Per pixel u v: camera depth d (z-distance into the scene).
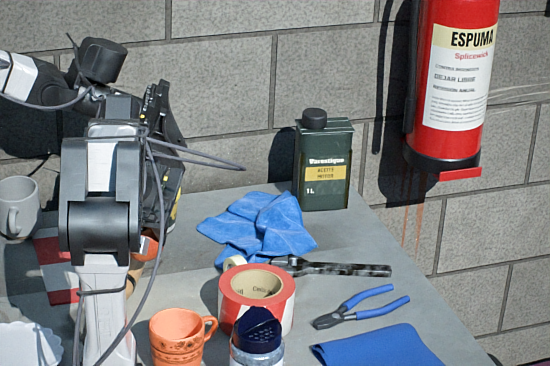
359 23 2.035
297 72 2.042
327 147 1.961
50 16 1.832
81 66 1.674
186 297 1.767
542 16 2.164
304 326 1.712
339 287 1.811
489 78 2.006
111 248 1.219
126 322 1.347
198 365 1.560
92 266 1.237
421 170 2.244
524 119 2.273
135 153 1.227
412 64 1.978
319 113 1.953
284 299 1.650
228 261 1.781
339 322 1.716
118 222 1.205
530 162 2.334
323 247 1.918
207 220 1.969
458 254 2.390
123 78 1.932
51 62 1.872
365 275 1.840
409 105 2.015
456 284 2.431
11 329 1.646
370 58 2.079
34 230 1.879
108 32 1.881
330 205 2.021
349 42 2.048
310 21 2.000
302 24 1.997
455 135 2.017
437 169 2.050
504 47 2.169
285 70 2.031
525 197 2.377
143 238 1.554
